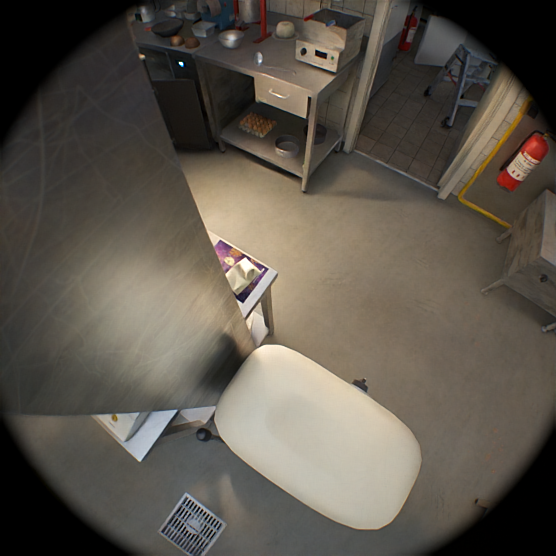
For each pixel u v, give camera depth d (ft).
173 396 1.440
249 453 1.698
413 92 9.849
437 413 5.312
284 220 7.228
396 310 6.227
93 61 0.343
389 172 7.980
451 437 5.111
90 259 0.548
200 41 5.821
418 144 8.547
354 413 1.767
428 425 5.222
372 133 8.704
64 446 4.938
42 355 0.544
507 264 5.671
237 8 5.445
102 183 0.484
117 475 4.785
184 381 1.472
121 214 0.563
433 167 8.123
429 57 9.916
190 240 0.842
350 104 6.942
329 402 1.792
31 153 0.343
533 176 5.485
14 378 0.492
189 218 0.780
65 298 0.536
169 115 6.918
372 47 5.428
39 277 0.459
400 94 9.745
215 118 7.117
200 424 4.423
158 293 0.838
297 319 6.128
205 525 4.772
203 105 6.895
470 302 6.310
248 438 1.707
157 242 0.714
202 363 1.586
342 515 1.551
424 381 5.582
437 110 9.410
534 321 6.100
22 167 0.341
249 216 7.274
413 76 10.389
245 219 7.233
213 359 1.741
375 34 5.156
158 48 5.886
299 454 1.654
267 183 7.747
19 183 0.349
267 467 1.665
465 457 4.937
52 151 0.371
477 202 6.980
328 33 4.696
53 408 0.647
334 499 1.560
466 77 7.569
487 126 5.365
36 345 0.518
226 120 7.896
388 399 5.445
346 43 4.731
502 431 5.104
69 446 4.947
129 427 2.425
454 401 5.401
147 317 0.851
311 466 1.626
